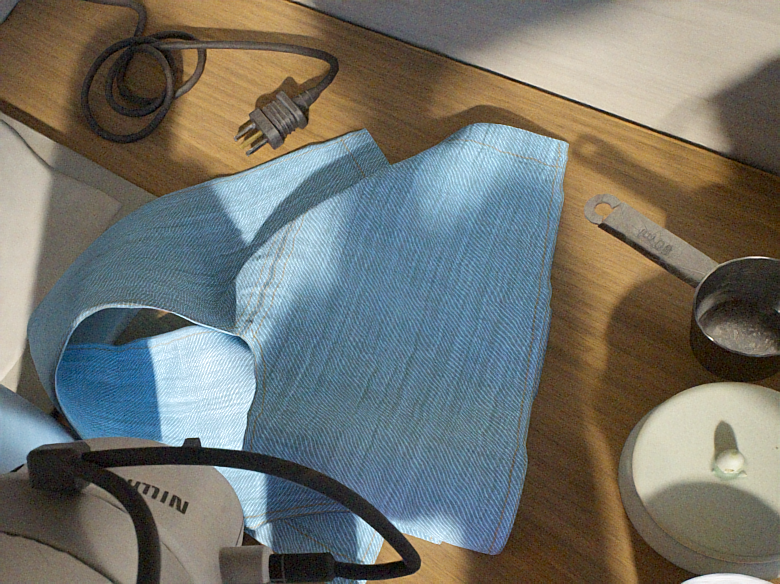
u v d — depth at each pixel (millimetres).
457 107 580
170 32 698
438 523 444
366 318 516
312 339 513
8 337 633
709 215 490
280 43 642
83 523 165
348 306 519
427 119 585
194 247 596
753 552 371
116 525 169
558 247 515
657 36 464
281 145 622
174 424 561
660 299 482
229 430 525
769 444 385
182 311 511
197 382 543
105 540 164
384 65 616
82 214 653
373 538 481
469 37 573
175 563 174
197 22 703
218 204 614
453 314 505
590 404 474
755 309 459
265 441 460
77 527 164
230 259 595
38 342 554
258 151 628
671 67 477
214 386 532
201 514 203
